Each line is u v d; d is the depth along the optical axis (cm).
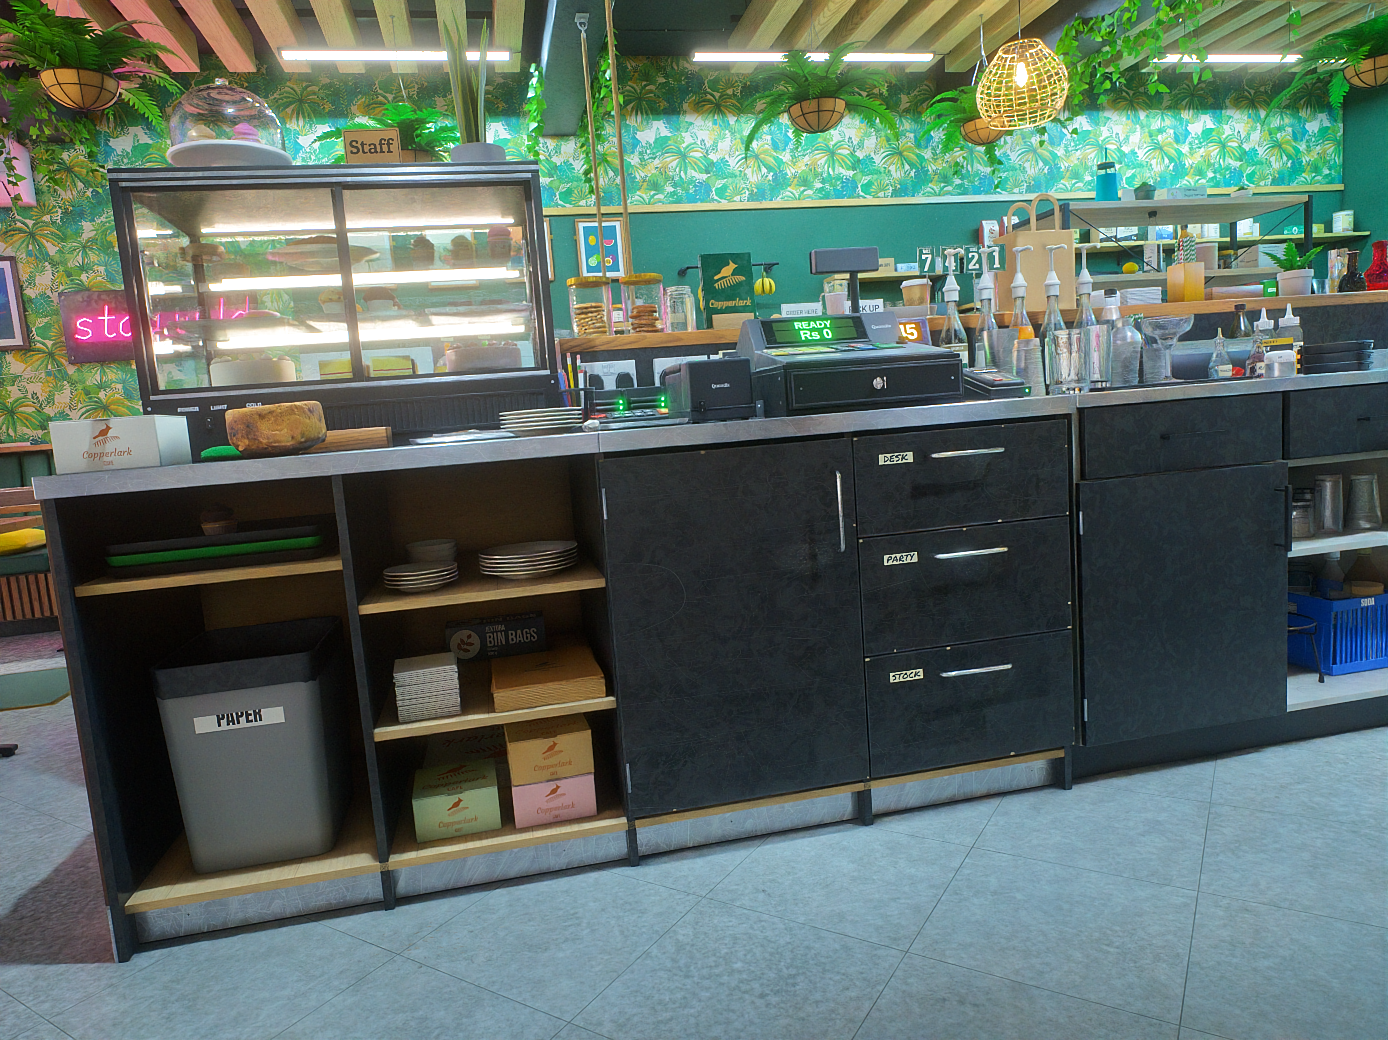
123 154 534.8
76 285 536.6
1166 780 206.7
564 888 179.3
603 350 241.9
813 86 396.6
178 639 206.4
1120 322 240.2
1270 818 185.4
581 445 172.5
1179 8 456.7
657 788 183.1
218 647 203.2
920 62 552.4
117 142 533.5
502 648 221.8
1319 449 208.1
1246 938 146.6
